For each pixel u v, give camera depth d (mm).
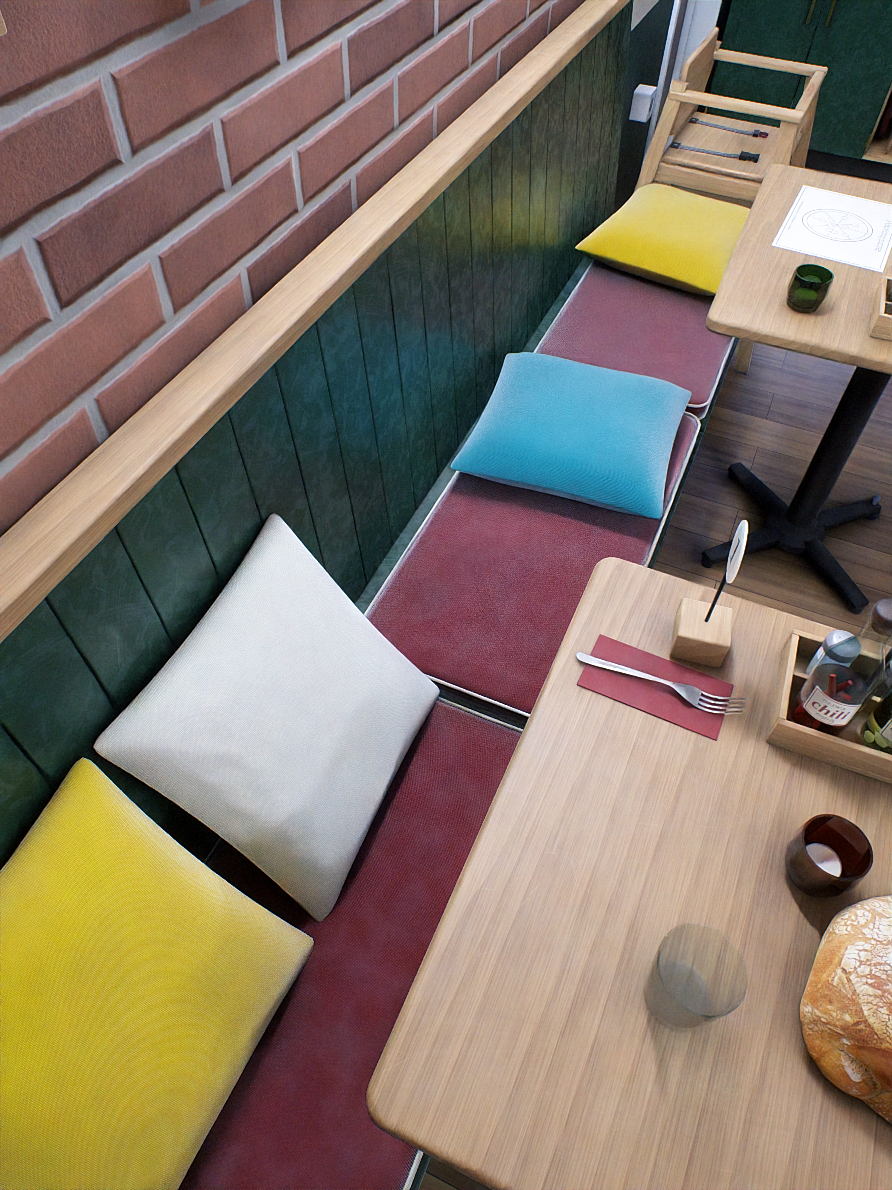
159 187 753
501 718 1296
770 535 2085
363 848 1115
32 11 583
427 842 1122
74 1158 759
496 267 1635
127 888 833
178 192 778
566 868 817
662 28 2418
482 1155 665
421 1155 932
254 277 937
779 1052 716
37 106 611
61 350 710
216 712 937
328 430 1193
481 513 1525
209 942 884
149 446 786
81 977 785
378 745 1096
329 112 967
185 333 857
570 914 788
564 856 824
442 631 1351
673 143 2370
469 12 1219
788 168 1834
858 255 1593
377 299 1221
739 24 3242
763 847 834
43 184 638
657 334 1906
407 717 1149
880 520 2195
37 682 801
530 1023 727
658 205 2050
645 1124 681
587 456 1467
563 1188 652
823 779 883
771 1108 689
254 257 925
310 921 1053
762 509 2185
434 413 1545
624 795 867
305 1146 901
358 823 1059
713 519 2188
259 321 923
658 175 2349
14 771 805
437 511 1533
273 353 909
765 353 2674
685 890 805
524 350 1943
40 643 791
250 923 940
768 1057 713
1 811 804
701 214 2020
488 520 1514
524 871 814
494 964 758
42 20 592
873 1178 660
